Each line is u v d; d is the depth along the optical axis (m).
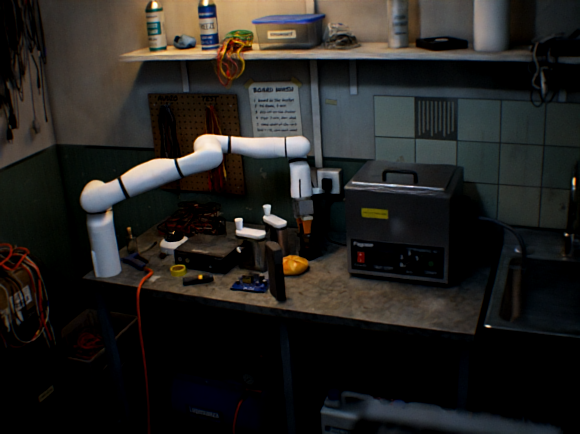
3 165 2.680
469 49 2.046
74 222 3.097
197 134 2.658
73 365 2.805
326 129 2.467
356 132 2.428
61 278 3.073
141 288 2.266
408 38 2.238
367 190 2.099
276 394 2.487
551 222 2.272
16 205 2.767
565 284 2.222
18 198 2.775
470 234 2.403
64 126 2.919
